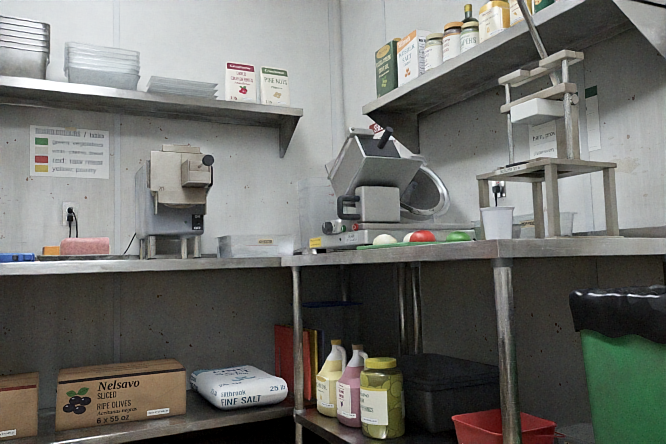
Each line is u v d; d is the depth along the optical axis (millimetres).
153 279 2934
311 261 2180
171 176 2469
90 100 2783
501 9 1958
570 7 1634
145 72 3009
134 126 2960
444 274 2611
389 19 3057
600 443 1230
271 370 3167
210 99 2840
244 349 3111
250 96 2974
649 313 1110
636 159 1777
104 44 2932
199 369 2837
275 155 3290
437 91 2458
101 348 2801
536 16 1745
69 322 2750
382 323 3086
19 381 2266
